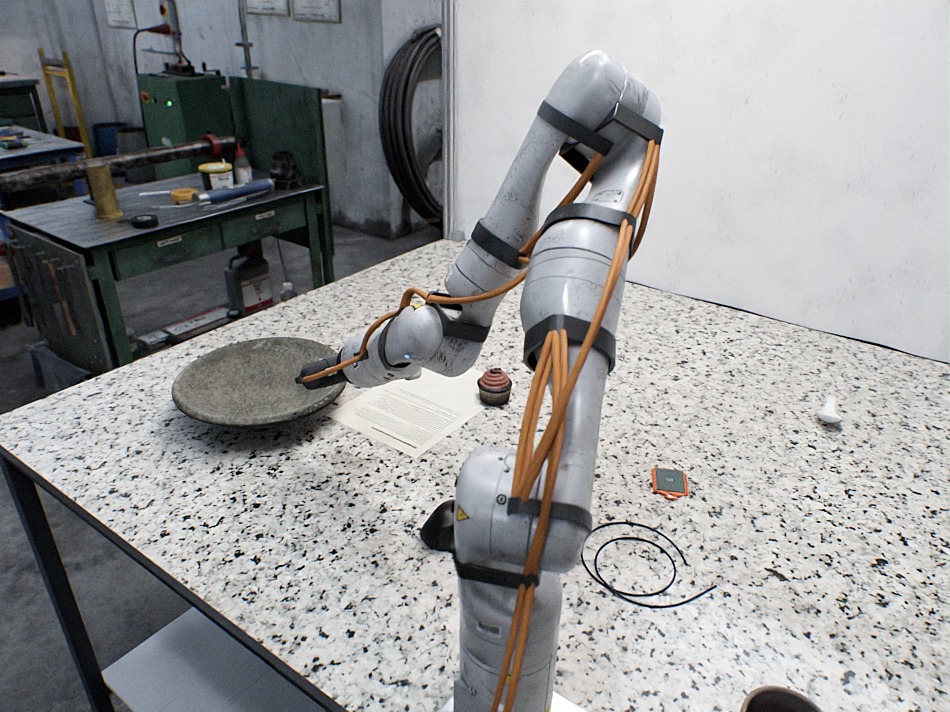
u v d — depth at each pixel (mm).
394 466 1113
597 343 591
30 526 1277
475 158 1972
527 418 549
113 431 1182
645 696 761
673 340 1531
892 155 1384
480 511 538
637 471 1114
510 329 1563
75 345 2523
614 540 973
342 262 4434
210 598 869
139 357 2862
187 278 4146
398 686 766
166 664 1556
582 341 584
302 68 4712
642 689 769
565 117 689
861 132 1398
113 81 6150
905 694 770
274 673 1542
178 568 912
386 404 1275
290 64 4766
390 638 822
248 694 1495
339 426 1209
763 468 1128
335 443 1165
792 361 1455
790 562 944
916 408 1301
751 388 1353
